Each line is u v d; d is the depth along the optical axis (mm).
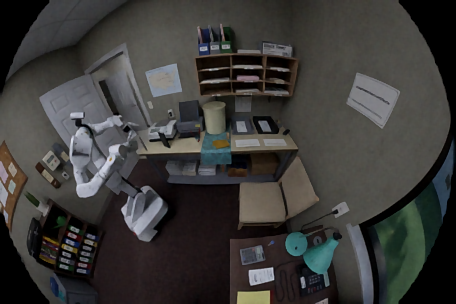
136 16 562
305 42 622
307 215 831
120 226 1170
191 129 1298
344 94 436
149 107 1398
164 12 611
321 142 714
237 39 872
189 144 1163
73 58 526
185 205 1505
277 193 1073
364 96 302
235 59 1022
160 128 1223
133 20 586
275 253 517
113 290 449
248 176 1596
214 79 1035
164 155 1112
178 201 1551
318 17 359
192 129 1298
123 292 487
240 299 332
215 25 770
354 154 419
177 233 1204
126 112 2851
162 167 2074
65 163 725
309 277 335
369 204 283
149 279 723
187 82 1205
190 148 1113
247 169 1691
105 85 2254
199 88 1002
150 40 807
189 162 1727
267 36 821
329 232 525
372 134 295
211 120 1140
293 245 512
